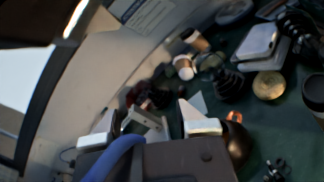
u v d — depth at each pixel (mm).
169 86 751
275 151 368
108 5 555
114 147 108
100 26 70
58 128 973
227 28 608
